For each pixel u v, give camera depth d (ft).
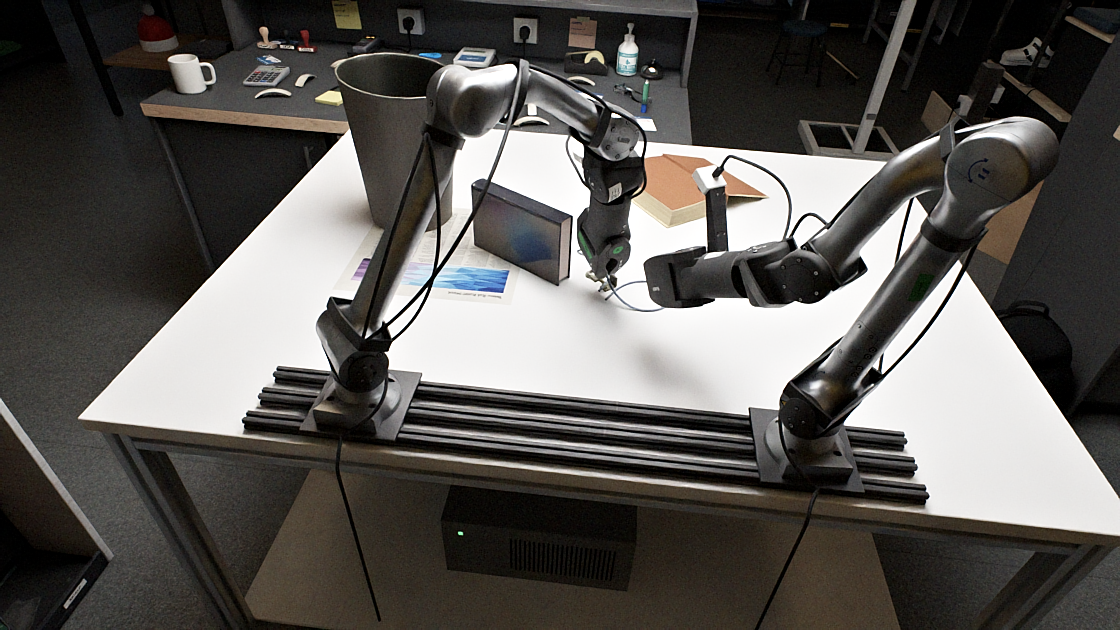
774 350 3.538
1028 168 1.719
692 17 6.678
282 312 3.613
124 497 6.014
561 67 7.498
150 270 8.815
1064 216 7.532
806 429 2.570
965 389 3.359
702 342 3.565
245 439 2.921
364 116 3.770
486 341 3.494
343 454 2.914
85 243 9.258
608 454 2.844
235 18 7.337
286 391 3.051
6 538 5.223
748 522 5.207
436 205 2.467
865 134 12.040
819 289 2.372
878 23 19.640
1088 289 7.027
